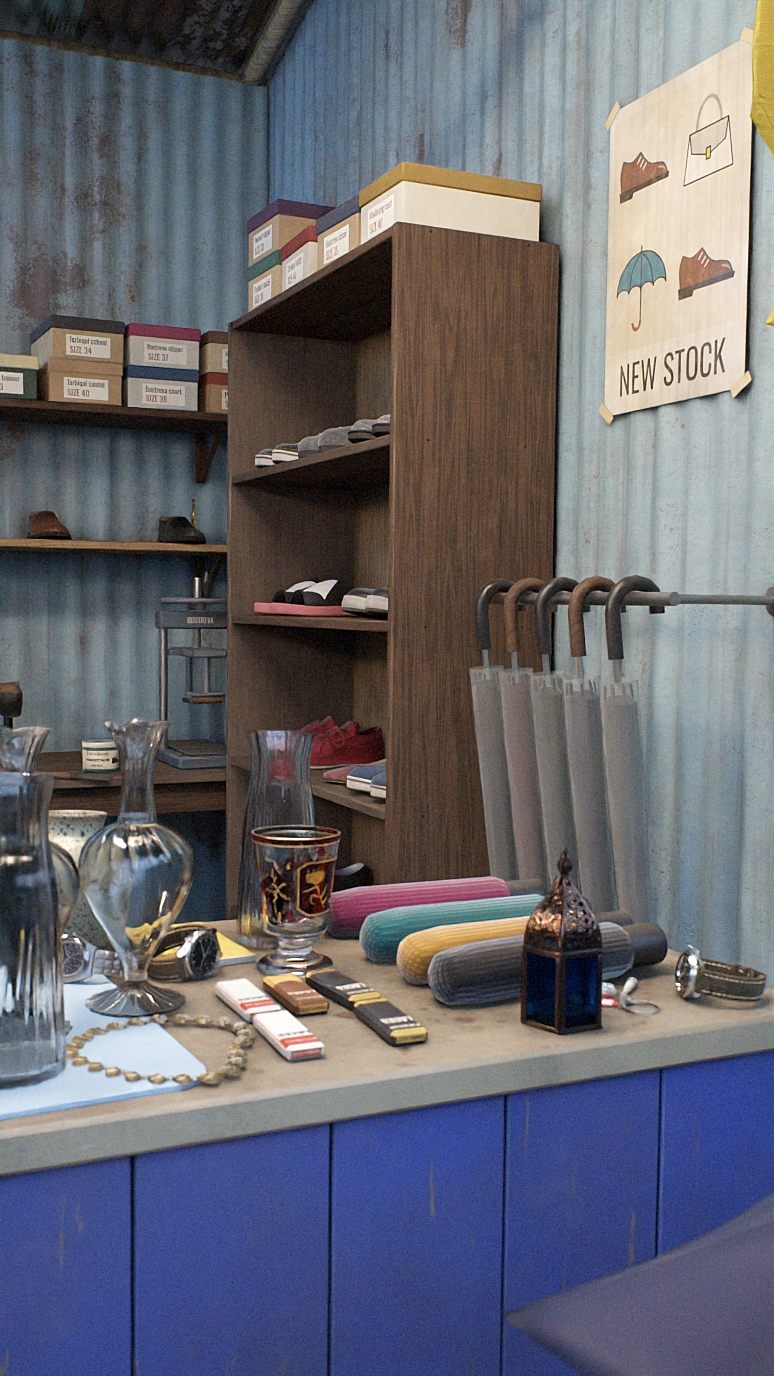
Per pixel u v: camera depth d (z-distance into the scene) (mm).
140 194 3625
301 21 3533
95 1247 866
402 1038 991
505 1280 1003
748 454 1946
